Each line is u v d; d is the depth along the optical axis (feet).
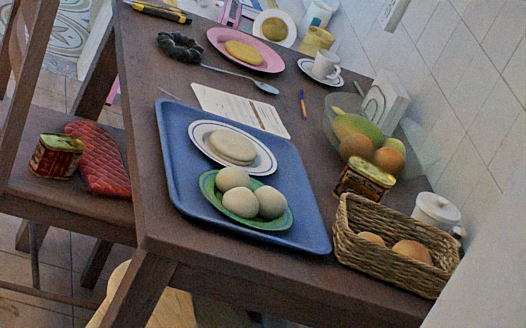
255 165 8.244
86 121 9.829
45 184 8.931
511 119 8.579
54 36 14.959
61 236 11.330
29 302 10.286
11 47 8.872
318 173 8.649
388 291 7.629
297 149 8.840
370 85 10.621
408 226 8.084
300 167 8.406
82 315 10.450
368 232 7.849
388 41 10.886
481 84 9.122
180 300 8.400
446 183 9.144
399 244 7.898
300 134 9.089
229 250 7.217
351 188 8.363
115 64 10.100
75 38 15.173
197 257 7.080
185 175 7.740
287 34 11.900
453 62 9.635
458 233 8.140
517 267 6.056
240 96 9.206
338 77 10.302
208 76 9.265
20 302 10.241
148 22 9.658
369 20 11.420
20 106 8.412
